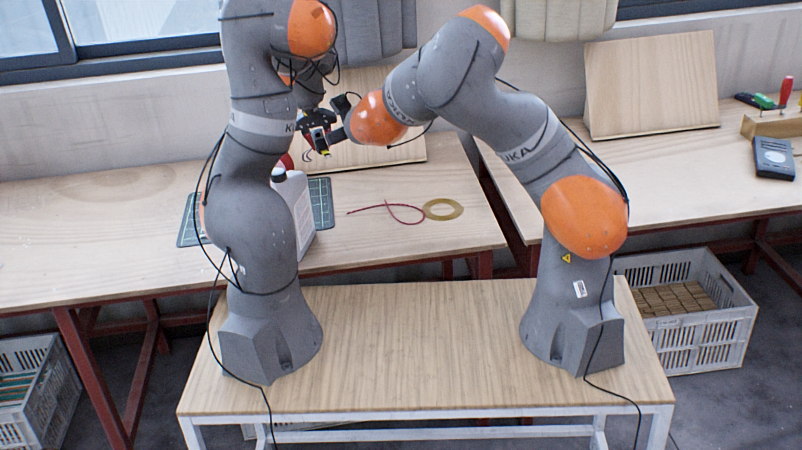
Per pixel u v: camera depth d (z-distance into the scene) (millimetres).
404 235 1876
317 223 1948
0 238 1993
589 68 2245
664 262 2594
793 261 2934
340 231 1912
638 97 2266
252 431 2301
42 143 2254
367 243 1855
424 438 2137
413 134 2212
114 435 2053
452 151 2270
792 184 1969
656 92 2270
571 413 1475
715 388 2378
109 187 2210
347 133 1679
